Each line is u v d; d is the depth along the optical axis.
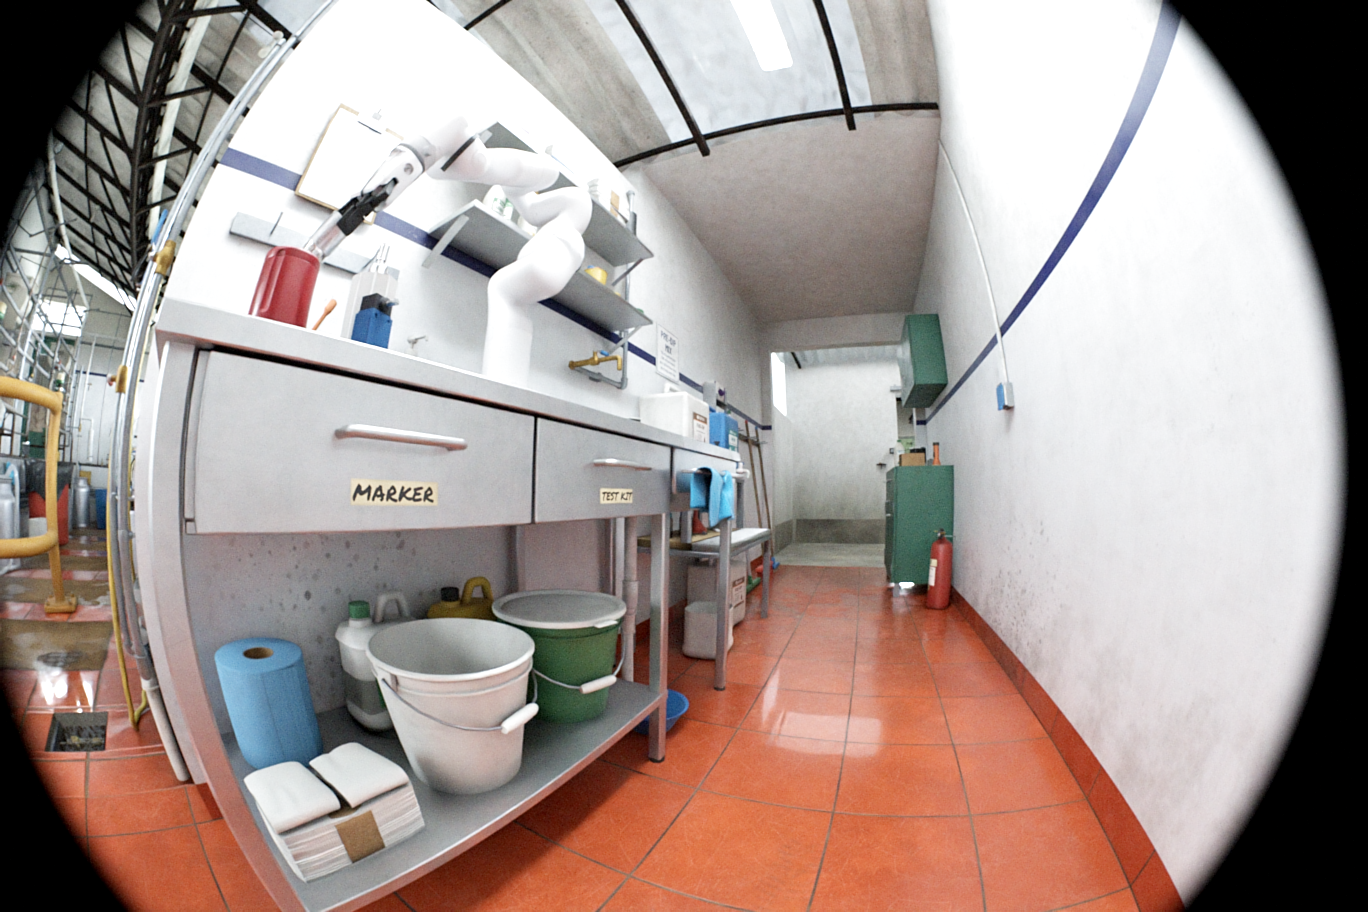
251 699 0.388
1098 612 0.607
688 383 2.524
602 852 0.602
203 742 0.162
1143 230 0.331
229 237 0.461
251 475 0.249
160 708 0.347
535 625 0.763
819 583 3.181
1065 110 0.406
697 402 1.880
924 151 1.543
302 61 0.439
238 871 0.223
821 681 1.417
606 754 0.985
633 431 0.824
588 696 0.816
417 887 0.406
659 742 0.954
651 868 0.560
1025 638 1.044
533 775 0.594
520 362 0.782
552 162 0.796
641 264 2.018
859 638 1.847
